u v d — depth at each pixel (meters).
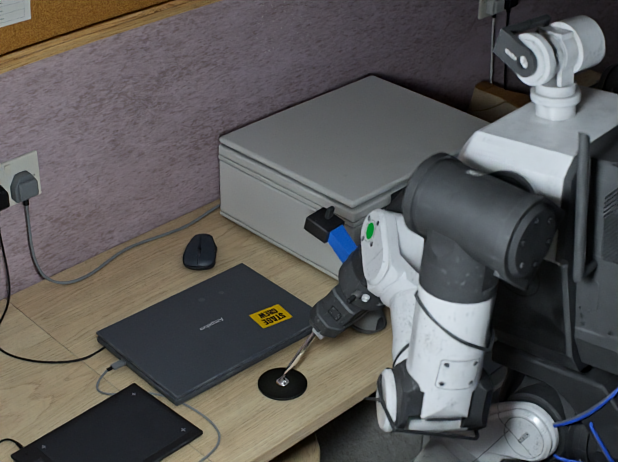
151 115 2.093
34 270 2.026
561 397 1.468
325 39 2.366
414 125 2.186
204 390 1.755
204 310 1.910
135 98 2.047
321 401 1.749
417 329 1.268
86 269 2.058
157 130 2.119
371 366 1.826
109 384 1.773
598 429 1.411
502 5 2.734
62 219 2.030
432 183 1.199
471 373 1.273
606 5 3.207
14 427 1.675
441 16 2.633
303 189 2.005
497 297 1.387
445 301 1.223
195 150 2.214
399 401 1.310
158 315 1.895
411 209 1.214
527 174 1.257
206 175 2.265
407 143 2.119
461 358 1.255
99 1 1.882
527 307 1.357
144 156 2.120
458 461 1.646
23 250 1.988
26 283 2.023
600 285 1.281
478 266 1.200
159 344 1.825
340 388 1.777
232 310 1.912
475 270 1.201
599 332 1.308
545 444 1.453
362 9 2.415
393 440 2.143
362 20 2.430
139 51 2.009
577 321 1.326
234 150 2.123
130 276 2.041
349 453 2.266
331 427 2.278
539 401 1.464
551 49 1.267
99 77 1.965
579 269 1.245
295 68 2.334
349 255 1.608
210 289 1.965
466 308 1.223
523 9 2.883
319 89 2.416
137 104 2.056
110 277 2.037
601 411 1.396
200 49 2.117
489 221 1.149
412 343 1.292
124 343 1.825
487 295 1.227
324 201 1.975
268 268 2.071
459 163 1.219
